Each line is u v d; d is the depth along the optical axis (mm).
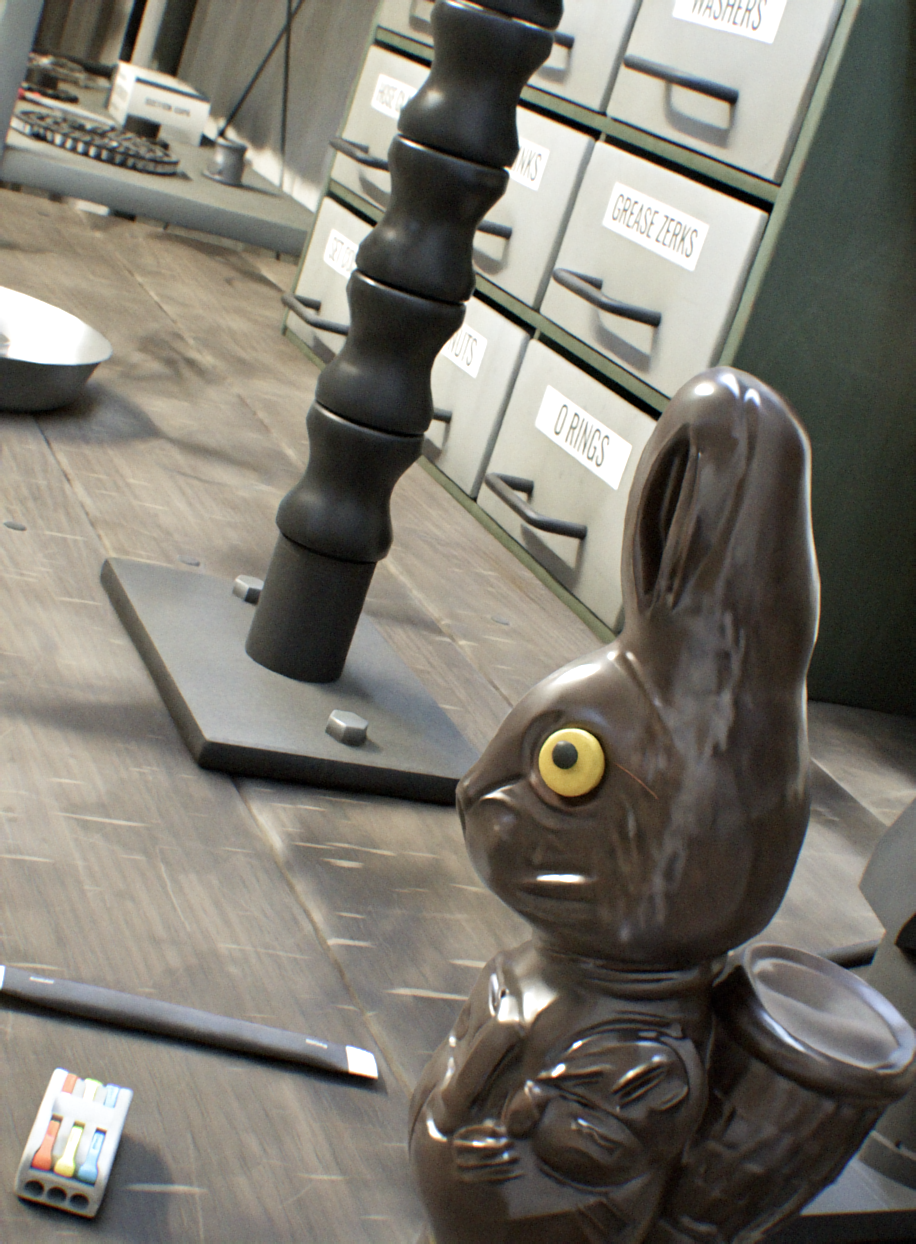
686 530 346
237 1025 520
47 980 510
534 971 380
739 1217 382
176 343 1362
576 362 1147
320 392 747
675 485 353
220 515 997
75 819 620
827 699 1033
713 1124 377
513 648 943
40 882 573
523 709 366
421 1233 407
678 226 998
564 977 372
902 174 932
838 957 617
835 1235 522
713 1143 377
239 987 554
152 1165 460
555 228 1123
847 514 994
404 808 717
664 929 359
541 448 1092
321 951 590
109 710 712
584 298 1011
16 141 1930
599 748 357
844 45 897
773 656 356
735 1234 385
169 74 2793
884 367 969
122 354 1274
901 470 996
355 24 2238
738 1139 375
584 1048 366
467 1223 374
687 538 345
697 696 355
